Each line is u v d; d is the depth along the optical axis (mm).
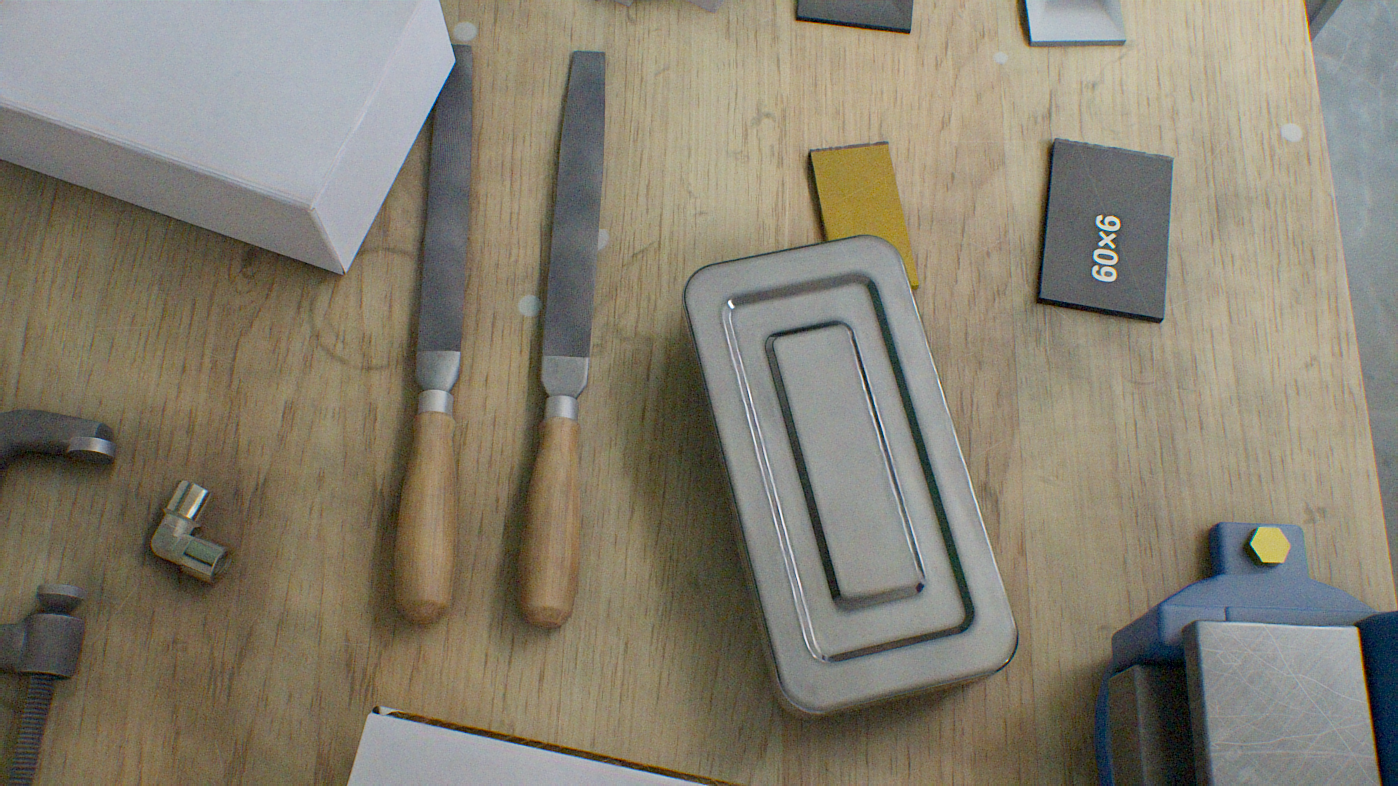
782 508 576
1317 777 489
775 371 596
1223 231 681
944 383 646
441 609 582
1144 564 617
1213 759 490
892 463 585
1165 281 663
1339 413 647
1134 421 642
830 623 561
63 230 661
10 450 608
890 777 580
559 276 650
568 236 659
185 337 643
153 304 648
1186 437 640
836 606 563
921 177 687
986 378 648
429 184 669
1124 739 543
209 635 593
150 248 659
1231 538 609
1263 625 509
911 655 555
